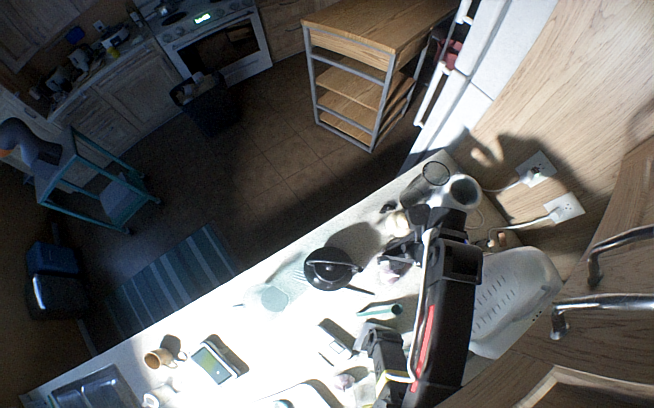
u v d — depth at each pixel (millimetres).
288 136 1879
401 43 849
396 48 839
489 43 377
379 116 1340
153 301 1565
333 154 1801
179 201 1790
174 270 1626
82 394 556
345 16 941
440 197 620
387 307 633
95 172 1944
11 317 798
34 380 649
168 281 1604
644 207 112
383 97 1175
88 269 1682
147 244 1707
